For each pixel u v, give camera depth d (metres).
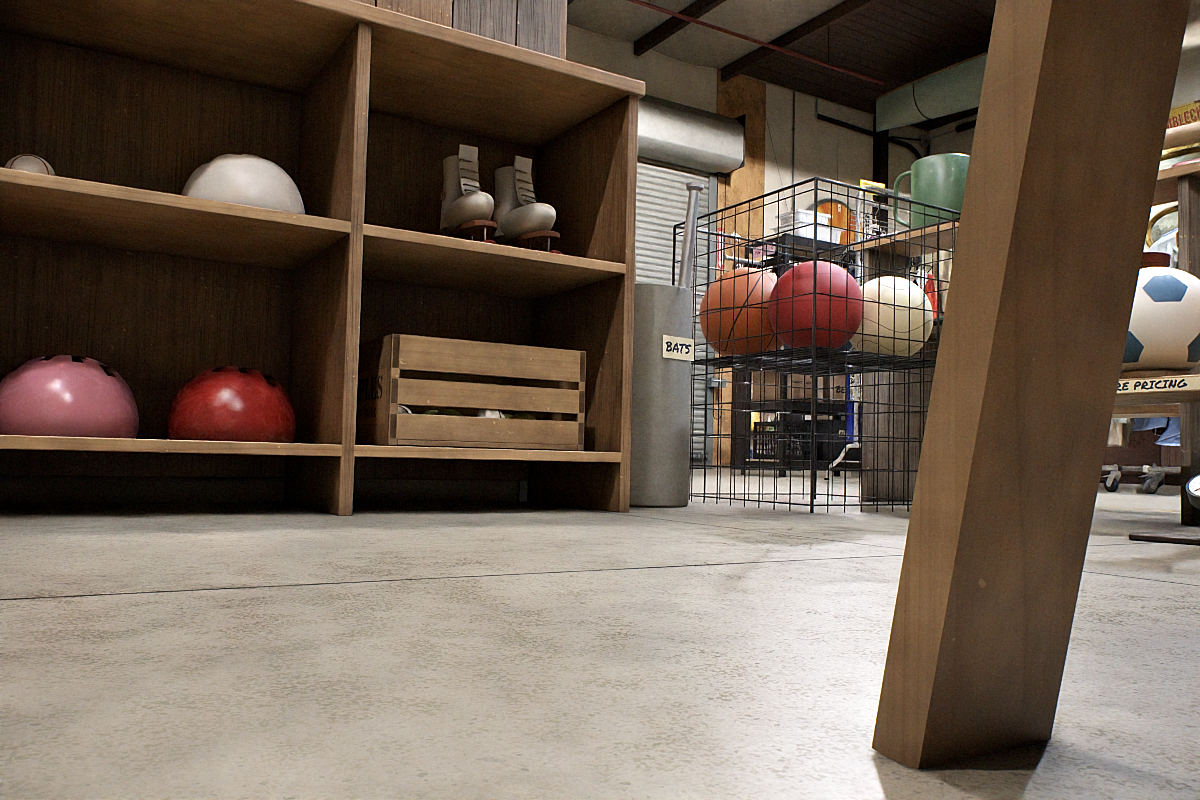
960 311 0.329
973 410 0.323
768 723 0.388
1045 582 0.357
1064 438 0.348
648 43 9.950
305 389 1.778
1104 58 0.324
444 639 0.546
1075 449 0.353
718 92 10.795
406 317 2.038
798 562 1.011
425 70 1.790
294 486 1.815
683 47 10.215
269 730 0.361
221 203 1.465
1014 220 0.313
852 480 5.816
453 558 0.965
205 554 0.945
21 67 1.675
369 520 1.461
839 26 9.735
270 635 0.545
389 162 2.030
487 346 1.732
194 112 1.825
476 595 0.718
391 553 0.998
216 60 1.769
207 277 1.827
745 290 2.244
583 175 2.026
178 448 1.420
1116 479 4.448
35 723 0.363
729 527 1.508
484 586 0.768
